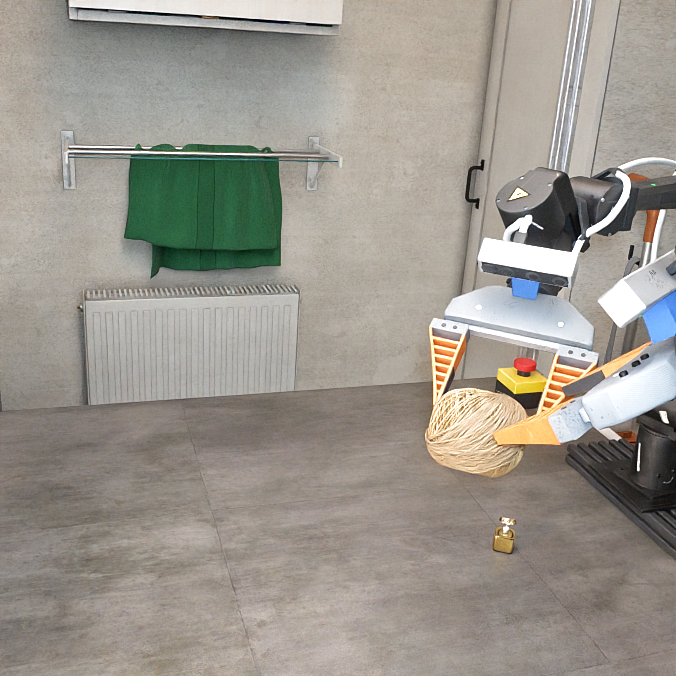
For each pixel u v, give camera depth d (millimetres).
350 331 2449
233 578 921
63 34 1919
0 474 1097
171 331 2177
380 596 908
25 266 2091
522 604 909
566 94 1338
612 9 1727
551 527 1062
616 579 963
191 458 1174
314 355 2442
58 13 1900
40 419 1257
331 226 2306
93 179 2063
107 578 906
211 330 2214
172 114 2063
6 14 1867
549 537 1040
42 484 1081
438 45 2206
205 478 1124
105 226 2116
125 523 1009
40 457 1147
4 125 1954
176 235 2083
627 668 821
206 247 2118
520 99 2125
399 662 812
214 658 800
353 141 2234
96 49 1954
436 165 2334
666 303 522
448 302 2515
